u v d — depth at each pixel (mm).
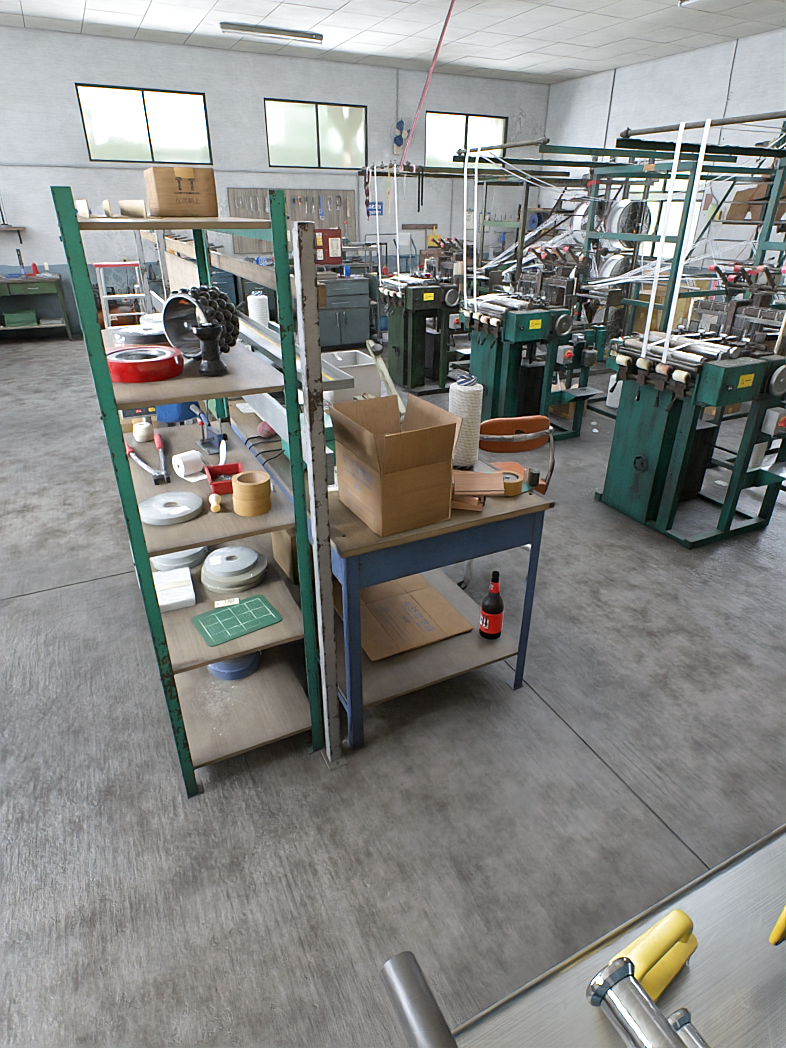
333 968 1484
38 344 8063
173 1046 1345
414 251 10450
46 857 1732
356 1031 1371
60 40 7369
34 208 7924
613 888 1663
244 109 8499
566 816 1859
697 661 2499
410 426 1954
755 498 3911
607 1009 417
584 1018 770
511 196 10824
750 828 1827
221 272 8827
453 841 1784
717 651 2557
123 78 7779
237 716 2054
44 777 1974
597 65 8898
